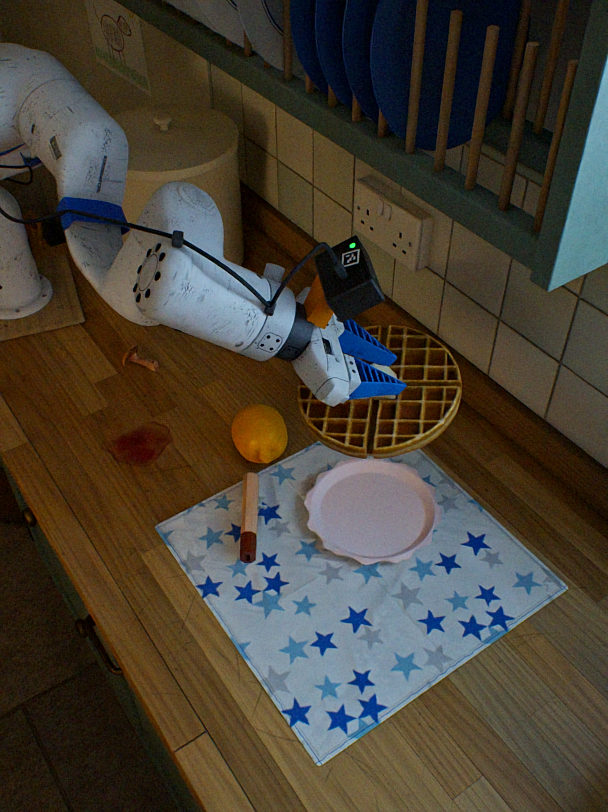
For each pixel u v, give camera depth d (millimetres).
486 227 712
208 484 1109
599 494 1049
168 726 869
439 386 859
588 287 938
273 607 970
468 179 720
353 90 770
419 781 825
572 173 594
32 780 1714
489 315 1109
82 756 1749
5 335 1329
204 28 1018
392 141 796
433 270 1173
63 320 1356
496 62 807
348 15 734
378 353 857
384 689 894
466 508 1073
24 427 1191
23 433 1182
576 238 642
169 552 1030
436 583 991
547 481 1106
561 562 1012
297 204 1425
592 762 836
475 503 1079
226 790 821
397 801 811
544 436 1094
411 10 730
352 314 736
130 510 1078
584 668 910
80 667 1897
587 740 853
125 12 1716
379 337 911
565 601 972
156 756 1536
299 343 760
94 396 1236
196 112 1368
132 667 918
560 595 978
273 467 1128
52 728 1794
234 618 960
